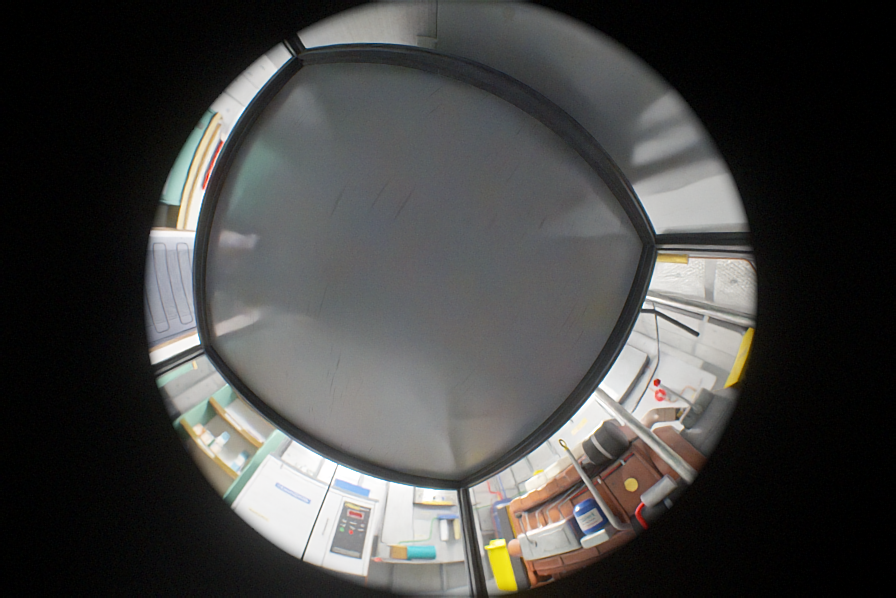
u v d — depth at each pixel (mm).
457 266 202
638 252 225
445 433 264
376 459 283
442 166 174
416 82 128
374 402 235
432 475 318
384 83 121
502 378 242
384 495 869
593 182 188
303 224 169
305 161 145
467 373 234
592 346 254
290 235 169
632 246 220
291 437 218
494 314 218
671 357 692
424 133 159
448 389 238
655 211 233
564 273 216
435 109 148
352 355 214
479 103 149
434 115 152
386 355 218
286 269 178
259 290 177
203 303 141
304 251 177
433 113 150
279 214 158
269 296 182
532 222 197
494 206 190
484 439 281
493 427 272
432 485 294
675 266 305
